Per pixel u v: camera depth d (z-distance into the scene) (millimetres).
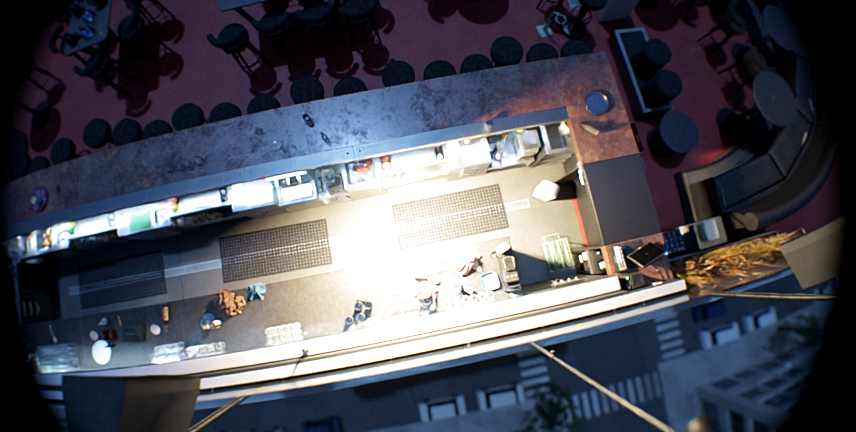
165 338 3779
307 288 3877
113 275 4773
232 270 4796
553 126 4326
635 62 4914
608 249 3759
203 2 5480
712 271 3796
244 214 4391
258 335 3795
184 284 4766
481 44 5338
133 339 3681
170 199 4092
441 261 3925
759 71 4565
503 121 3985
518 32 5375
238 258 4827
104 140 4315
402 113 3995
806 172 4068
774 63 5084
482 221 4908
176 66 5293
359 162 4474
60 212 3849
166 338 3779
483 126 3975
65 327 3777
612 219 3810
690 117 5172
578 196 4818
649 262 3518
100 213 3832
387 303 3853
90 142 4275
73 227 4199
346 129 3965
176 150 3928
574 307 3423
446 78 4063
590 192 3857
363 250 4848
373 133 3958
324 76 5251
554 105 4015
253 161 3906
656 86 4593
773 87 4252
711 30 5057
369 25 5388
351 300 3858
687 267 3849
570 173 4317
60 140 4284
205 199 4224
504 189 4985
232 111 4331
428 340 3368
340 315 3833
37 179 3878
